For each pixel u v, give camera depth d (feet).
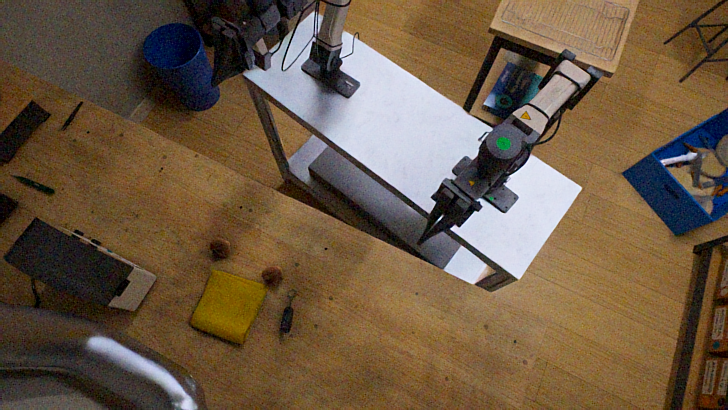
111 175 3.692
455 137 3.985
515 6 4.689
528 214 3.712
